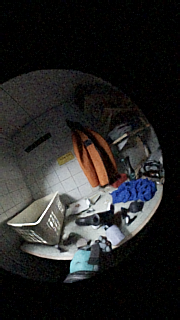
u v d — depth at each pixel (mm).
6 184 533
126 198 228
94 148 469
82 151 556
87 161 535
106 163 488
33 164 794
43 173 771
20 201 605
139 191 166
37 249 213
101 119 396
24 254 213
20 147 832
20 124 710
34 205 684
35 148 773
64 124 660
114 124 478
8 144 767
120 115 286
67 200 729
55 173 737
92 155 500
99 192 593
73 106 589
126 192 246
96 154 470
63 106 624
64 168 710
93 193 653
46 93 349
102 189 610
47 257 146
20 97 274
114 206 288
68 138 670
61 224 402
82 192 683
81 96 327
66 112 630
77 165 675
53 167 737
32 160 794
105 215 189
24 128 800
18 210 516
